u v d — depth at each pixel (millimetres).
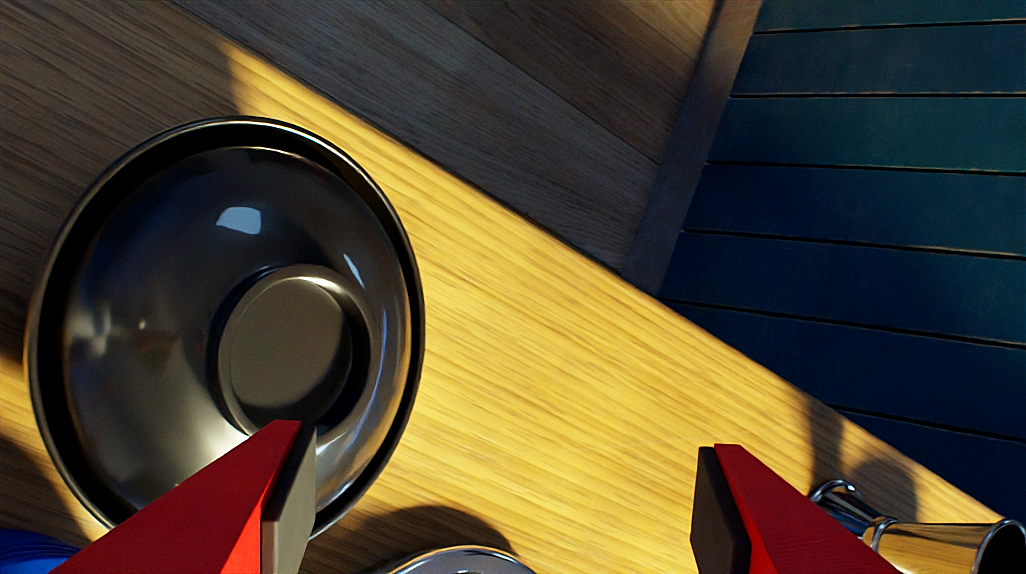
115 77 416
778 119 1828
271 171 369
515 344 520
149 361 346
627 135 1959
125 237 348
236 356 355
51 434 351
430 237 493
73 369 346
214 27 1565
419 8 1730
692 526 186
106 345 345
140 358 346
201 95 434
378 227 394
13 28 394
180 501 150
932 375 1511
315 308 368
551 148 1879
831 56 1802
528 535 533
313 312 367
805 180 1754
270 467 164
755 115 1861
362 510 487
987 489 1409
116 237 348
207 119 369
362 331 370
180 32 427
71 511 421
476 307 508
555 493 540
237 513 148
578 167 1911
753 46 1915
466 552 493
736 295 1766
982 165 1565
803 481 629
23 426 409
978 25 1643
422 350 418
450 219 497
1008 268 1491
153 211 351
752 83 1889
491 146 1818
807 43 1842
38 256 407
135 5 417
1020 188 1516
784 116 1822
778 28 1893
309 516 181
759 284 1745
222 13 1569
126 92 419
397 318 393
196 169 360
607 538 559
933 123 1639
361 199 393
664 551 579
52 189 408
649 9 1962
